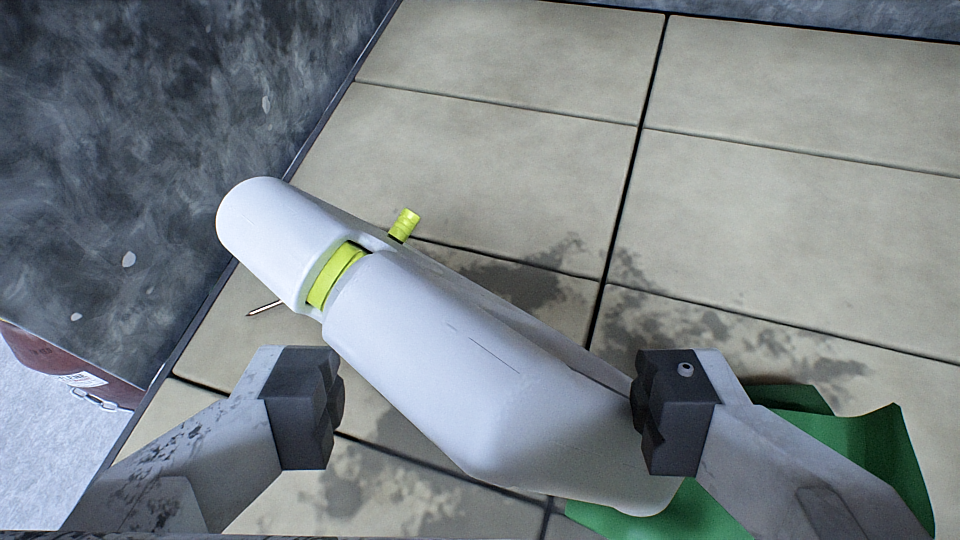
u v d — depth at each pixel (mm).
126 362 296
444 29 455
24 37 213
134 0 253
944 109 356
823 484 75
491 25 451
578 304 311
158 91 276
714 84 389
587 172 360
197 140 308
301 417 94
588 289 315
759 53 401
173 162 295
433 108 407
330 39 408
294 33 367
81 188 249
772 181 341
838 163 343
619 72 406
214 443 85
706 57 405
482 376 79
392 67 436
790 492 80
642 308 305
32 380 1284
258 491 96
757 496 86
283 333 321
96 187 256
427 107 409
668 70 402
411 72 431
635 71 405
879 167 338
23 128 220
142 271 292
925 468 249
